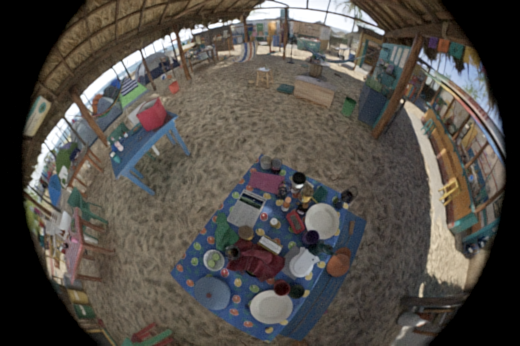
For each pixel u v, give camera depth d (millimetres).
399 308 539
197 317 820
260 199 877
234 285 584
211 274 613
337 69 4719
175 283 1037
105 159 2144
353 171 1836
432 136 2265
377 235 1286
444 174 1510
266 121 2449
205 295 473
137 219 1435
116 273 866
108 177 1836
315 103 2832
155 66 5029
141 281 938
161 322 641
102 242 1075
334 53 7635
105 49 972
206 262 640
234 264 631
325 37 6725
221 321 826
